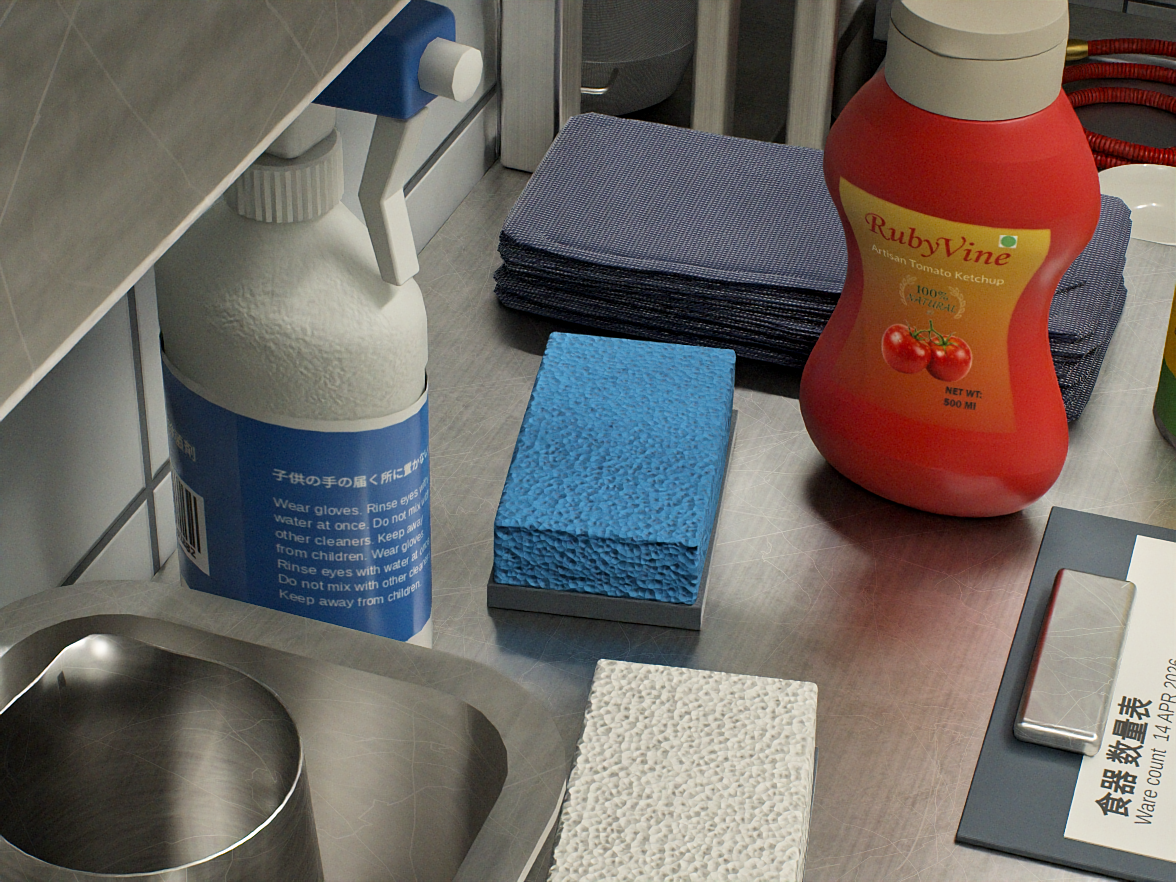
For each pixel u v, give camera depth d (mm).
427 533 749
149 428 832
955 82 785
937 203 806
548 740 643
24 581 776
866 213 827
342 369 699
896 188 812
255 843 596
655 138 1023
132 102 147
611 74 2346
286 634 673
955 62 781
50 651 677
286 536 734
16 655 669
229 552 748
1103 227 972
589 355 898
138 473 832
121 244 149
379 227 684
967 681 818
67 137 141
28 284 140
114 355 798
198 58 153
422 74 648
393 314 700
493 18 1044
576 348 901
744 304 943
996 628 839
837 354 870
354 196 949
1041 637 818
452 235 1024
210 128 157
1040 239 808
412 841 683
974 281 825
